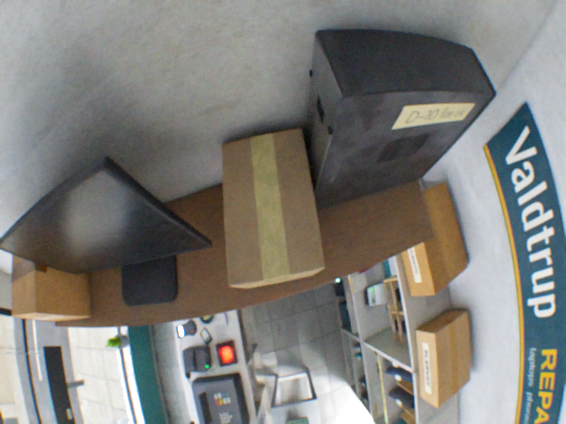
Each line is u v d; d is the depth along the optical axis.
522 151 0.329
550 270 0.221
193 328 1.420
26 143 0.171
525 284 0.338
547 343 0.184
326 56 0.230
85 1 0.109
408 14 0.234
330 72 0.217
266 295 0.483
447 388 0.578
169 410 2.089
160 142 0.358
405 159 0.384
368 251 0.498
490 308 0.532
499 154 0.440
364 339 1.485
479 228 0.603
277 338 2.337
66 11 0.099
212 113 0.346
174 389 2.173
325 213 0.526
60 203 0.146
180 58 0.239
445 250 0.691
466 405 0.596
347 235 0.510
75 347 2.226
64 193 0.135
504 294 0.455
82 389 2.030
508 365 0.375
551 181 0.214
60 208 0.152
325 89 0.247
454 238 0.700
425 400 0.703
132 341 1.909
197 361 1.328
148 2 0.158
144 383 1.875
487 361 0.509
